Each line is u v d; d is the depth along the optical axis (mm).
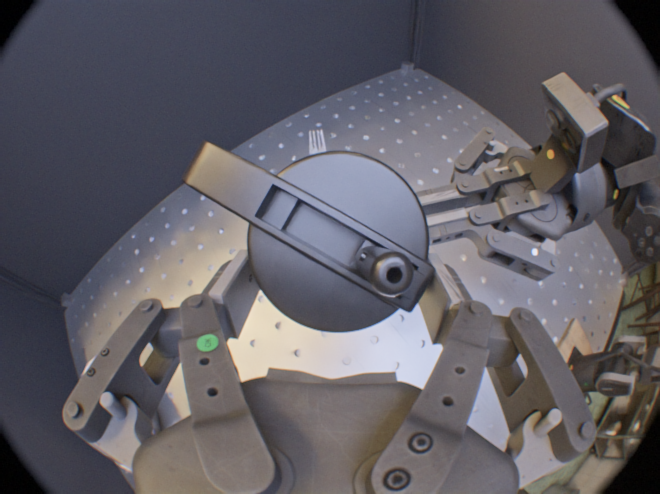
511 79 405
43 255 308
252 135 550
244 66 398
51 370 252
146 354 365
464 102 559
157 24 222
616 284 295
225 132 496
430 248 402
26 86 96
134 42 220
